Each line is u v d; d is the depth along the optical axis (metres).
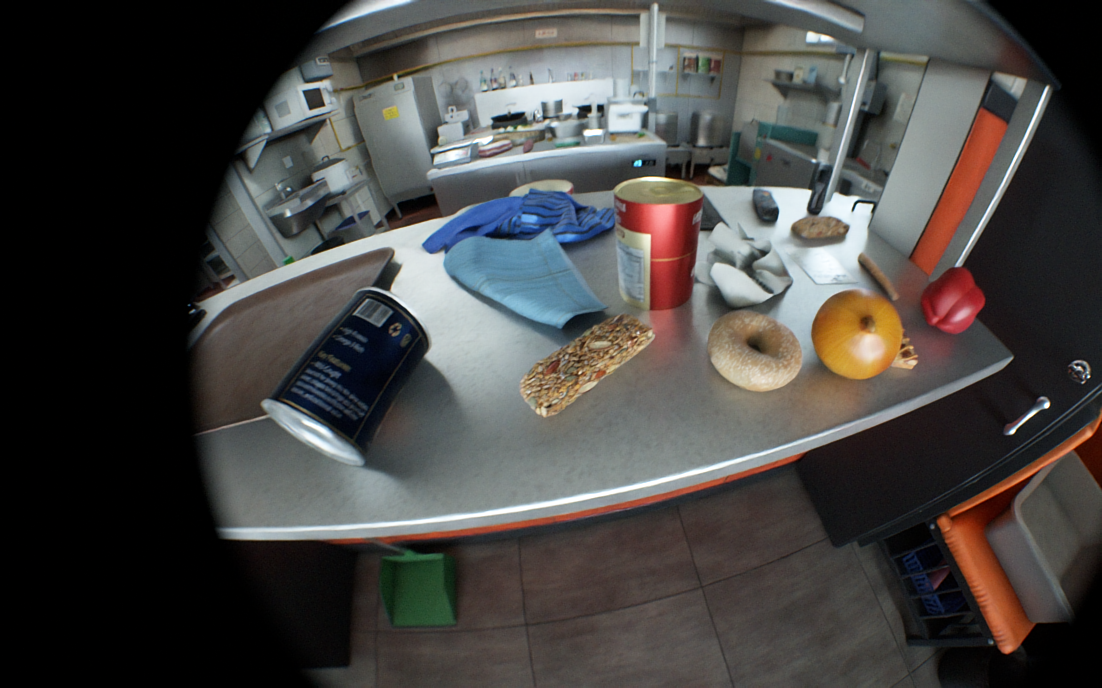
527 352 0.271
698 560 0.980
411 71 2.212
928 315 0.313
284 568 0.505
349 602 0.699
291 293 0.331
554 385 0.222
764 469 1.098
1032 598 0.418
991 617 0.467
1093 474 0.837
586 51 2.699
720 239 0.323
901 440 0.648
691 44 2.875
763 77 2.836
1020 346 0.360
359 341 0.172
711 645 0.793
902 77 1.446
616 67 2.922
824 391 0.256
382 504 0.168
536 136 1.770
